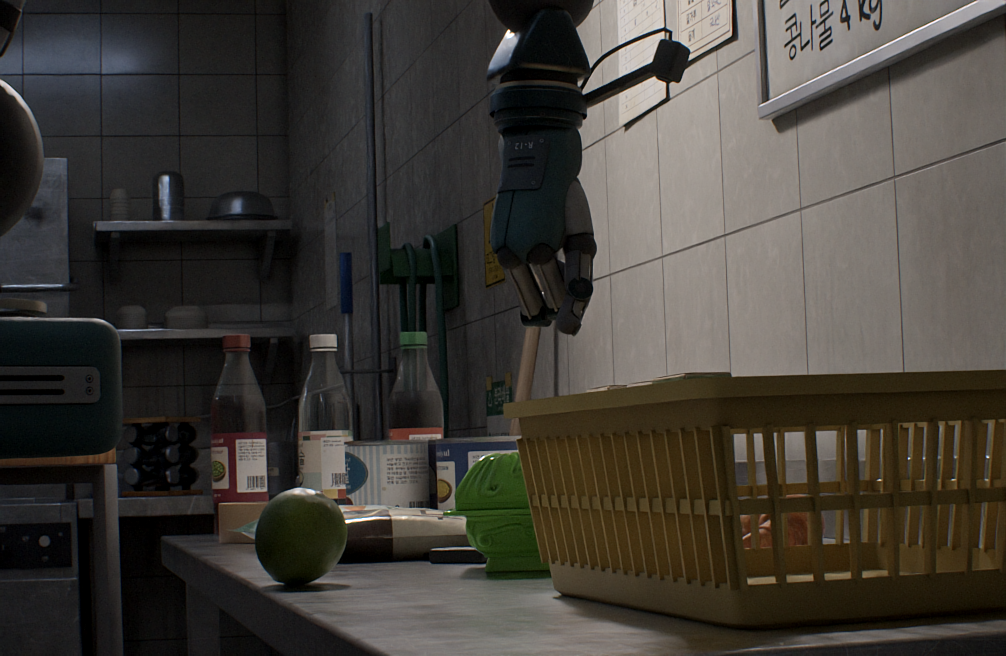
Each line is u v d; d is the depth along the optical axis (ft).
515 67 4.360
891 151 6.402
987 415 3.478
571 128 4.411
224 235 20.617
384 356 15.691
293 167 20.927
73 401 3.753
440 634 3.530
